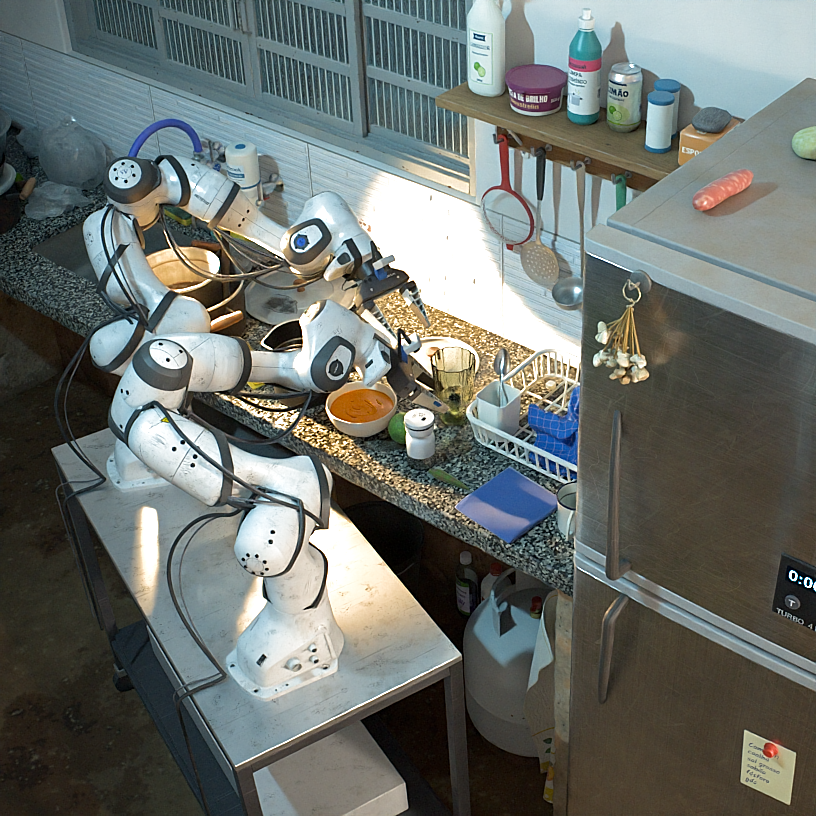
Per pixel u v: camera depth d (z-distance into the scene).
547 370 2.889
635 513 1.841
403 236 3.008
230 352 2.301
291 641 2.249
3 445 4.025
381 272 2.687
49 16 3.423
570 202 2.672
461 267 2.946
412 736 3.190
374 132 3.012
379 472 2.574
